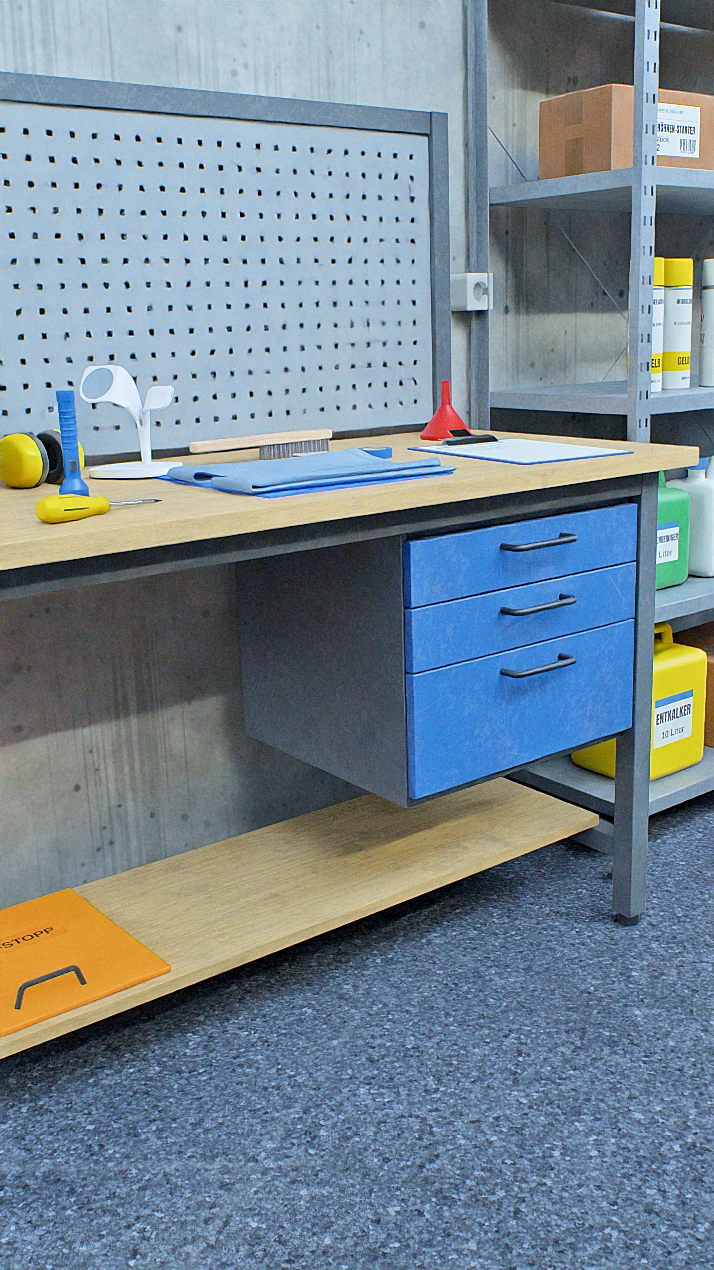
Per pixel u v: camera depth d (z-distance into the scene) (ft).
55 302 6.286
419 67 7.600
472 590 6.047
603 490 6.483
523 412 8.687
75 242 6.292
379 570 5.963
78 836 7.122
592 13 8.399
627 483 6.590
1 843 6.831
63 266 6.276
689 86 9.127
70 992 5.601
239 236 6.866
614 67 8.619
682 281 7.658
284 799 8.005
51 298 6.269
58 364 6.357
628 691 6.940
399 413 7.796
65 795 7.022
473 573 6.030
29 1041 5.341
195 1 6.619
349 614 6.232
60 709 6.904
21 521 4.826
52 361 6.334
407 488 5.445
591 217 8.748
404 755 6.069
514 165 8.219
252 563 6.900
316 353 7.326
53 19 6.171
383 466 5.723
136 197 6.449
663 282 7.449
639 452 6.495
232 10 6.762
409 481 5.629
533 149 8.296
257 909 6.414
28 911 6.395
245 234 6.887
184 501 5.223
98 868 7.243
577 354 8.914
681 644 9.260
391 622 5.960
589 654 6.675
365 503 5.315
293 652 6.722
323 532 5.409
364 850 7.086
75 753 7.012
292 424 7.314
